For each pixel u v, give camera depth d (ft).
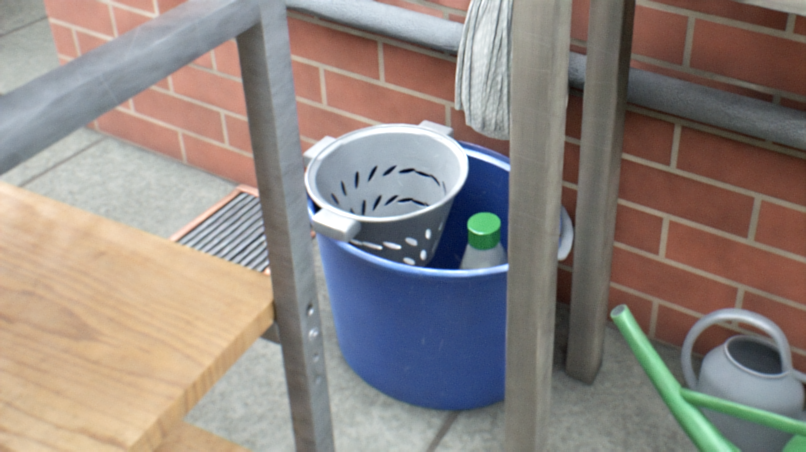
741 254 3.583
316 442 2.228
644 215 3.720
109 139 5.222
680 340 3.925
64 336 1.917
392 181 3.905
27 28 6.456
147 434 1.721
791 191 3.357
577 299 3.563
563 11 2.383
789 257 3.486
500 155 3.834
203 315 1.992
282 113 1.791
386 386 3.608
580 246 3.435
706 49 3.266
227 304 2.026
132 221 4.562
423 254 3.750
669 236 3.708
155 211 4.643
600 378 3.779
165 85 4.812
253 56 1.716
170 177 4.916
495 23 3.192
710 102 3.165
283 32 1.738
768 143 3.315
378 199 4.009
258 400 3.593
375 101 4.146
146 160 5.050
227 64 4.508
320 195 3.506
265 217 1.915
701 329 3.448
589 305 3.547
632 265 3.866
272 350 3.832
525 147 2.556
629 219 3.765
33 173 4.889
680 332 3.905
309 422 2.195
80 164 4.985
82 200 4.697
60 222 2.256
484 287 3.238
